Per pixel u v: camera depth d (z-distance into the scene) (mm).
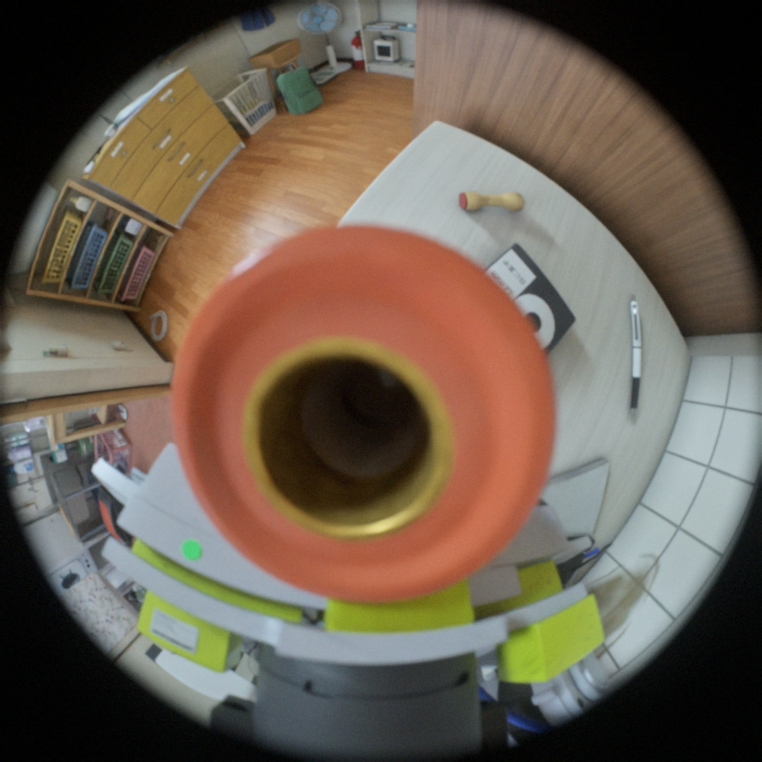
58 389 333
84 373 470
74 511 563
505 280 147
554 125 103
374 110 925
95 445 933
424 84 127
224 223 1025
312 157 974
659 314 152
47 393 273
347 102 925
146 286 1081
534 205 158
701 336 130
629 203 117
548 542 55
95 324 687
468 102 132
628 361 160
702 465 87
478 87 105
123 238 687
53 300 397
